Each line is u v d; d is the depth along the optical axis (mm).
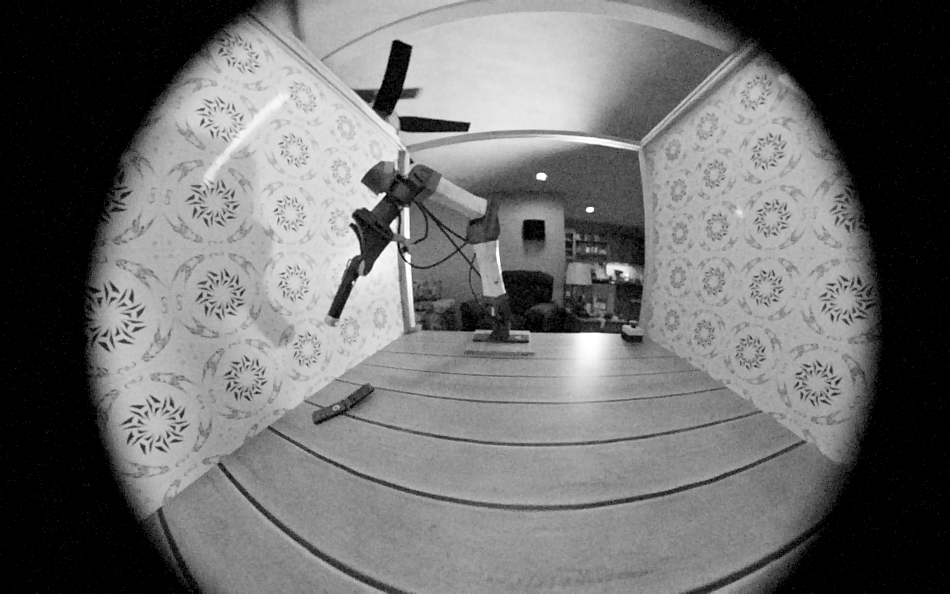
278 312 298
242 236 201
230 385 192
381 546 124
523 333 790
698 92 189
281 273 298
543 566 110
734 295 294
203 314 152
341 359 491
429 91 849
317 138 290
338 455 234
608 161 1649
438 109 1048
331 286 448
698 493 130
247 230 208
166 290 96
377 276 653
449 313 2965
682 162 367
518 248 3198
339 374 479
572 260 4931
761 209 181
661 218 549
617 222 4125
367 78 630
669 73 428
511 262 3277
